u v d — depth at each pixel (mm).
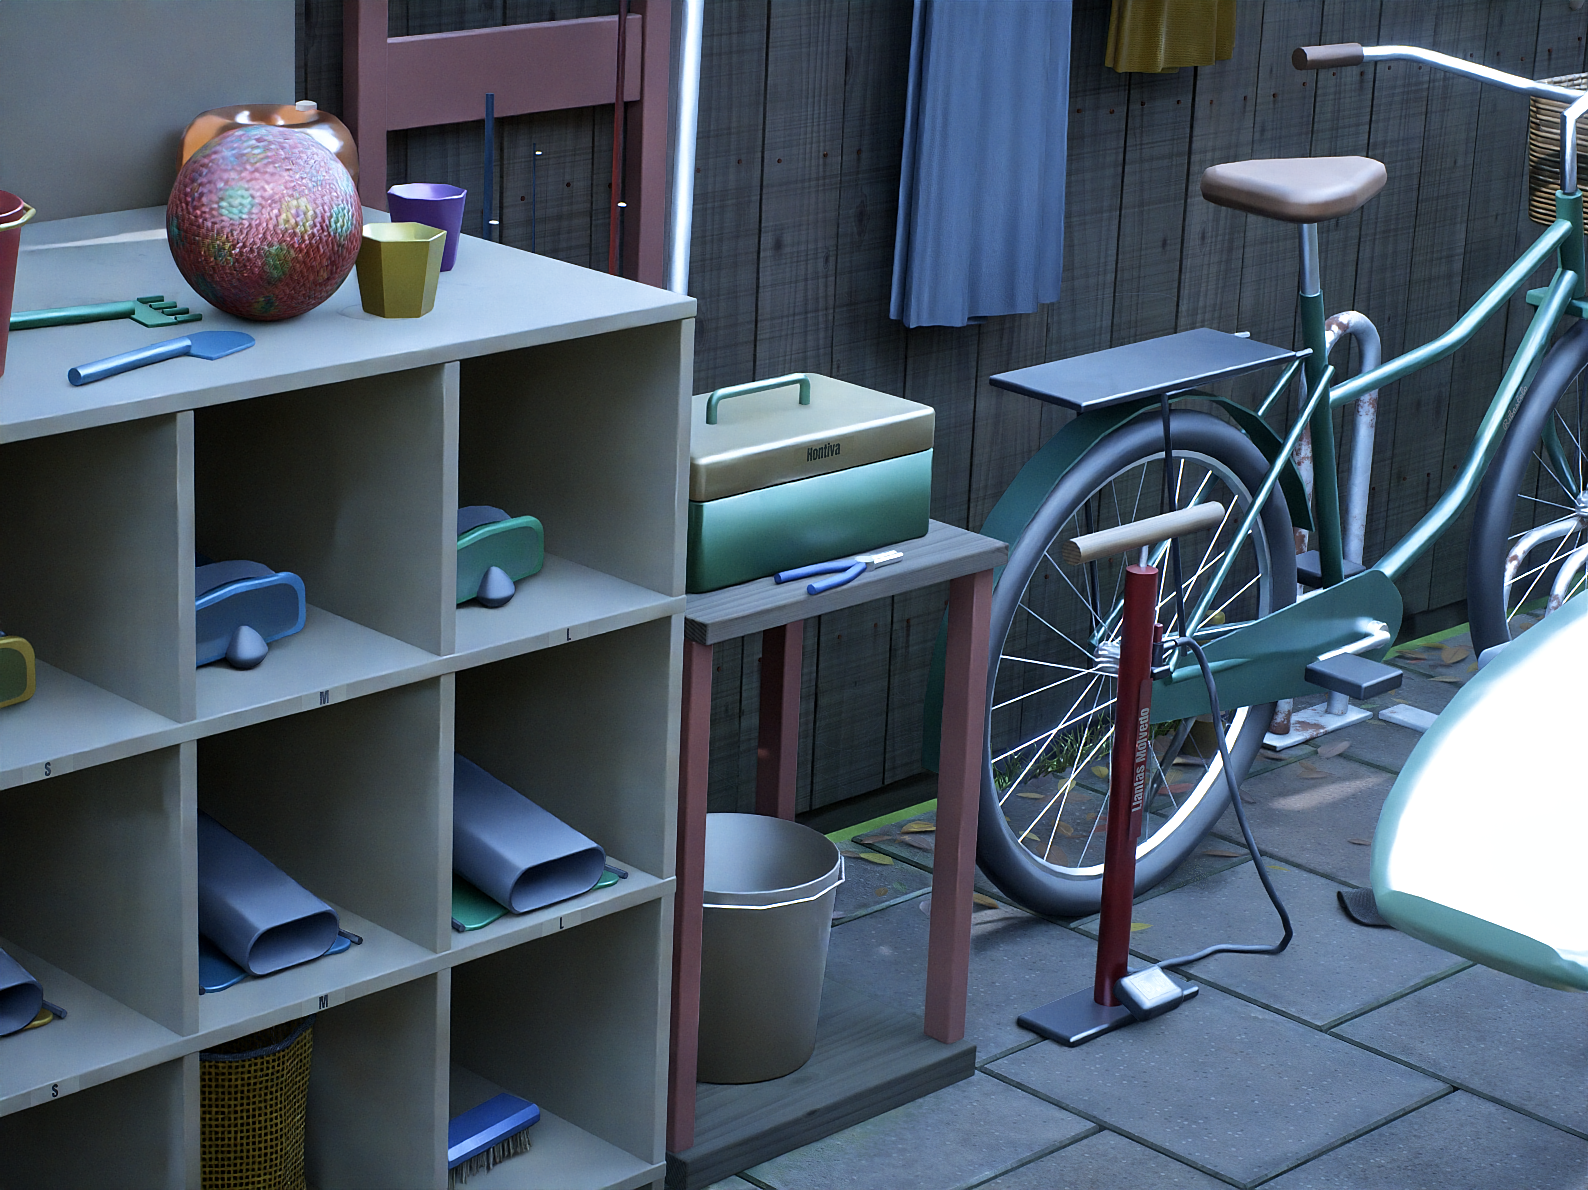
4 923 3409
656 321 3417
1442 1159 3993
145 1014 3261
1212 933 4576
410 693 3375
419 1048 3472
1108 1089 4126
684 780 3705
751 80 4360
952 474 4813
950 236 4552
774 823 4126
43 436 2953
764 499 3751
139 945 3246
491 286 3459
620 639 3599
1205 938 4559
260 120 3717
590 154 4203
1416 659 5656
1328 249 5294
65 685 3212
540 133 4140
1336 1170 3956
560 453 3610
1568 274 5054
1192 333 4566
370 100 3887
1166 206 4999
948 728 4027
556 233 4196
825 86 4455
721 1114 3931
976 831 4064
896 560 3852
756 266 4447
